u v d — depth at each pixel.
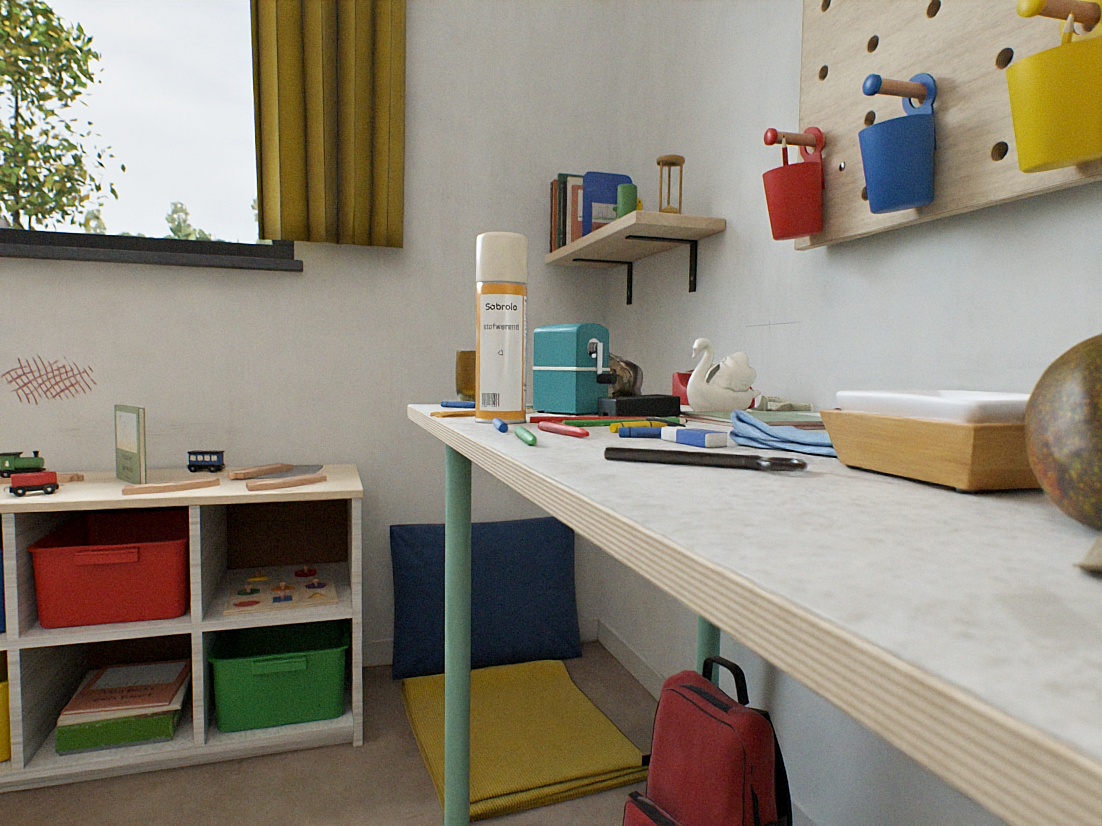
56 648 1.372
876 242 0.965
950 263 0.850
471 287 1.787
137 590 1.283
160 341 1.580
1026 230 0.758
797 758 1.136
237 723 1.354
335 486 1.383
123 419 1.400
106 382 1.553
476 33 1.748
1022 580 0.211
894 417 0.389
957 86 0.789
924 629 0.170
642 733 1.456
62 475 1.399
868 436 0.415
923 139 0.782
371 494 1.745
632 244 1.489
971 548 0.249
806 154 1.015
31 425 1.516
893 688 0.156
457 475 1.052
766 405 1.005
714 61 1.363
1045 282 0.738
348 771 1.307
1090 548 0.251
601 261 1.710
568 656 1.812
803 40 1.043
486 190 1.782
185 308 1.591
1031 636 0.166
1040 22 0.697
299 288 1.662
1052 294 0.731
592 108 1.853
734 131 1.298
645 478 0.397
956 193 0.792
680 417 0.854
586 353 0.903
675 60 1.516
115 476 1.468
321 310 1.680
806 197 0.966
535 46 1.795
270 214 1.566
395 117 1.627
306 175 1.600
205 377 1.613
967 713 0.138
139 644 1.577
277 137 1.541
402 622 1.695
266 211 1.573
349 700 1.489
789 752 1.156
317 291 1.675
